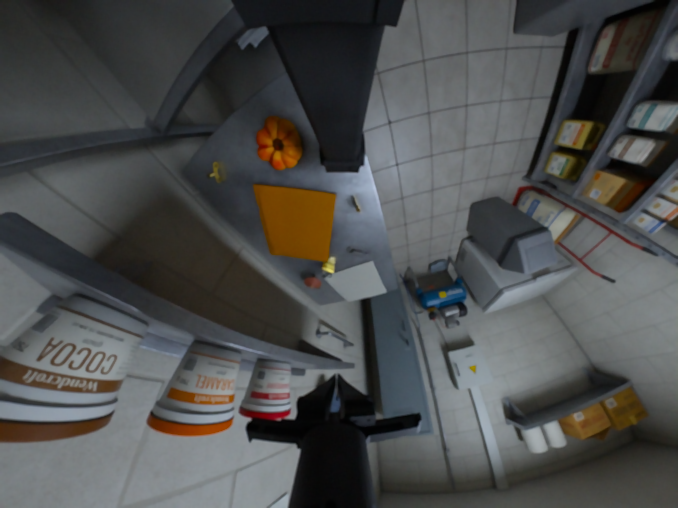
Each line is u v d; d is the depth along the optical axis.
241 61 0.222
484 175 0.946
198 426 0.085
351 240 0.486
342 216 0.413
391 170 0.978
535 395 0.775
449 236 1.504
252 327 0.402
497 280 1.069
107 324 0.055
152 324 0.095
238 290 0.389
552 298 1.092
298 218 0.395
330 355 0.511
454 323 1.343
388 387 1.060
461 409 0.999
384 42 0.386
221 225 0.366
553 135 0.517
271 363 0.242
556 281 0.910
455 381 1.135
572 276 0.839
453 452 0.794
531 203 0.914
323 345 0.783
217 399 0.117
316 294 0.756
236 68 0.233
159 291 0.190
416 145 0.828
